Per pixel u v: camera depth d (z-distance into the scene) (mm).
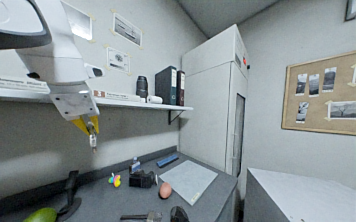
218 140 720
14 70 364
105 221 343
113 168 603
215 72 724
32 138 400
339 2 673
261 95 989
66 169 473
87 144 522
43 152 422
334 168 702
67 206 381
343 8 663
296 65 809
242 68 809
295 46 820
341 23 670
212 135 754
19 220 339
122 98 463
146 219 352
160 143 869
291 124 840
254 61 1024
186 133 956
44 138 421
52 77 184
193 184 522
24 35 125
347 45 656
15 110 370
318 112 740
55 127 441
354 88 638
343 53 659
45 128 422
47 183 434
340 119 676
